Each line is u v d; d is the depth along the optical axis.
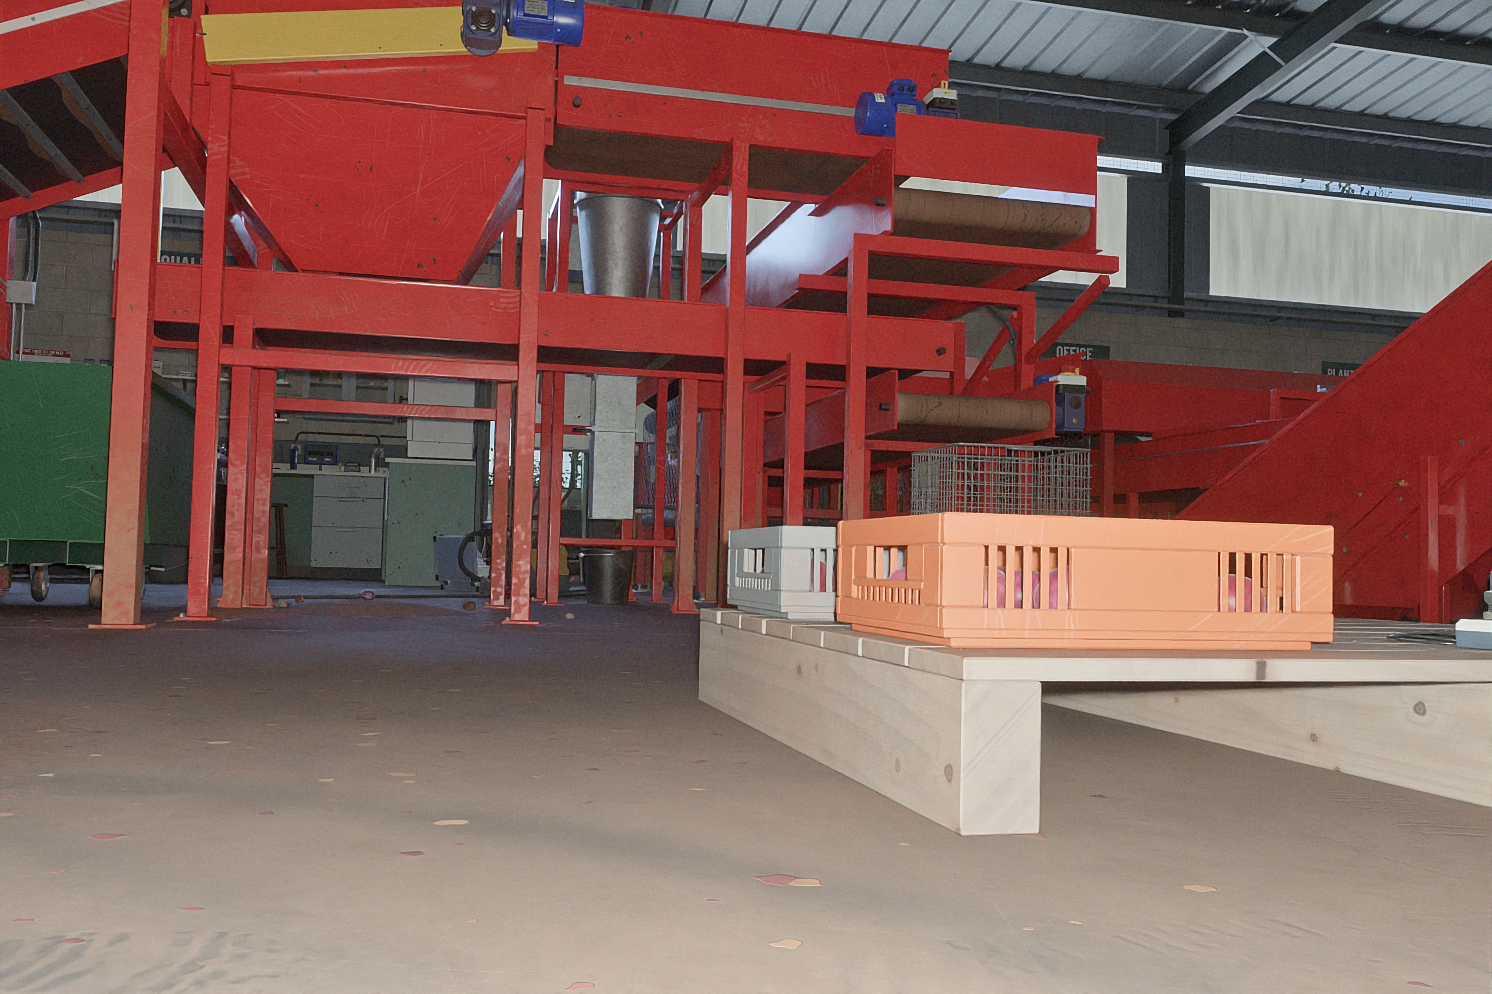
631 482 6.225
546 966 0.669
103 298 10.856
